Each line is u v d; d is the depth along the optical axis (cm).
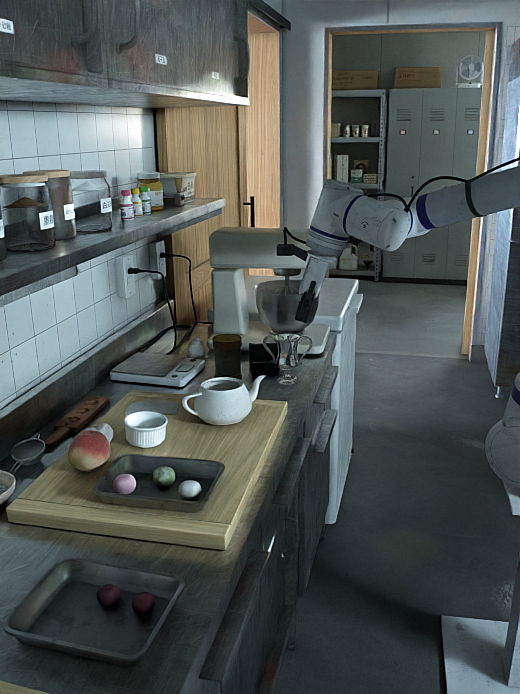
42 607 92.8
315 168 407.0
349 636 195.1
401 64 621.5
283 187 415.3
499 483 278.2
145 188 167.7
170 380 173.2
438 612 204.1
